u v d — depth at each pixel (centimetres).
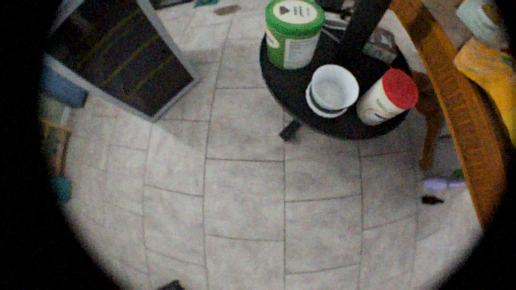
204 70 105.1
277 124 91.6
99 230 53.2
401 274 51.9
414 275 49.4
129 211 64.8
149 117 82.0
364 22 31.7
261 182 79.1
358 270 57.5
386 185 77.8
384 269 55.6
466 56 18.3
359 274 56.3
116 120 88.2
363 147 87.0
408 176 79.2
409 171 80.4
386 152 85.7
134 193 70.2
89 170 70.2
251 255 62.8
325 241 66.5
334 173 81.4
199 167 80.6
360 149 86.6
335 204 74.7
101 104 92.8
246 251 63.7
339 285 54.0
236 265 59.7
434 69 27.2
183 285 49.7
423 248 57.6
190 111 93.2
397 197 74.4
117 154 78.6
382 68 48.3
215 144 86.0
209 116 92.3
